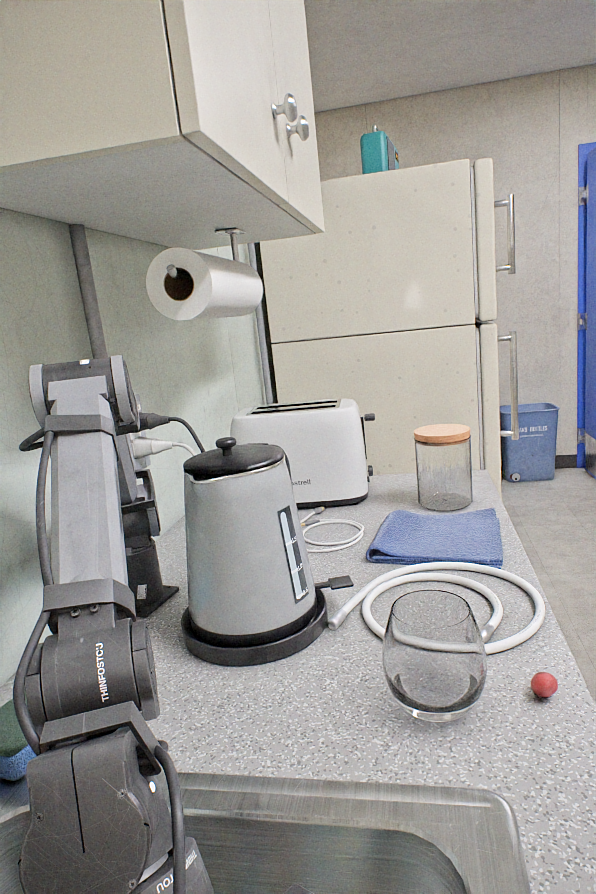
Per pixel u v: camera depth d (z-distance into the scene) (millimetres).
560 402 4060
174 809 295
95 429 472
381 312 1757
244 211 863
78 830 272
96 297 828
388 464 1870
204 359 1336
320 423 1075
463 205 1645
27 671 341
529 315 3957
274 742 514
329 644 657
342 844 427
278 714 550
